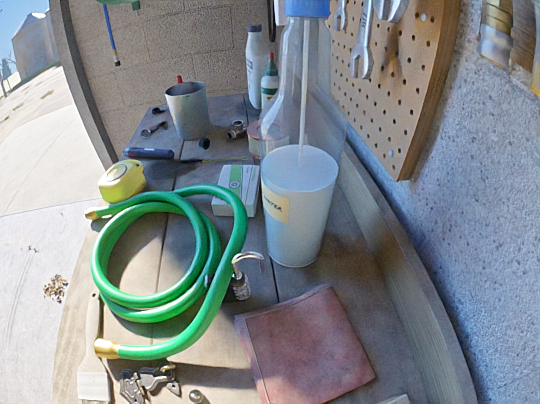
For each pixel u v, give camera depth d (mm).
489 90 146
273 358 246
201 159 507
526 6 55
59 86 5483
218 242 351
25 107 4805
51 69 10826
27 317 1009
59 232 1512
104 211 397
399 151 274
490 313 163
